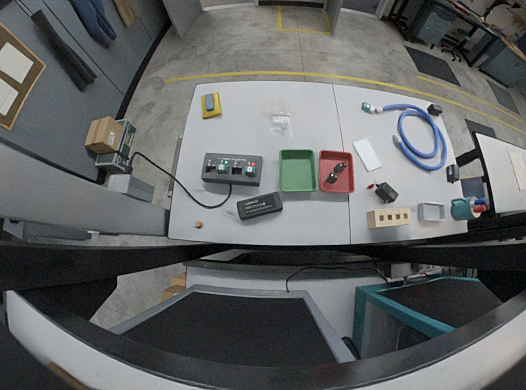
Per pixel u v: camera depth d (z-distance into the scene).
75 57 0.864
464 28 1.743
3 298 1.091
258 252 1.383
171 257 0.464
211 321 0.329
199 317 0.341
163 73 1.931
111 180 0.362
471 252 0.260
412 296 0.402
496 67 1.735
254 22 2.172
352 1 2.463
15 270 0.086
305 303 0.463
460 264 0.285
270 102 0.643
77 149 1.202
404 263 0.488
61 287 0.153
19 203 0.123
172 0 1.602
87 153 1.327
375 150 0.586
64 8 0.624
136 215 0.399
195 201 0.550
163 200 1.505
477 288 0.305
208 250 0.778
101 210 0.287
